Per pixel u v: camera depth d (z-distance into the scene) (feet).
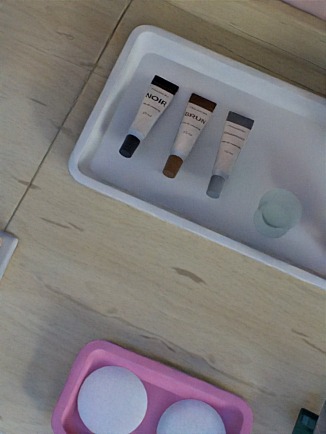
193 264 2.455
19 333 2.331
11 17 2.643
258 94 2.647
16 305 2.355
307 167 2.590
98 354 2.314
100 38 2.658
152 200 2.494
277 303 2.448
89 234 2.447
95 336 2.353
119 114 2.571
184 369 2.354
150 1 2.723
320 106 2.611
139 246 2.453
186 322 2.397
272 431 2.330
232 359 2.380
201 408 2.298
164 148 2.553
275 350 2.403
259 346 2.401
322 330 2.439
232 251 2.483
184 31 2.703
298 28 2.555
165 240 2.469
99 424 2.251
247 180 2.552
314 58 2.651
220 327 2.405
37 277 2.387
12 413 2.262
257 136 2.604
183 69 2.648
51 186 2.480
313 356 2.411
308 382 2.385
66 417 2.255
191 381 2.293
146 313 2.392
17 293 2.366
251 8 2.566
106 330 2.363
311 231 2.523
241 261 2.476
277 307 2.445
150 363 2.295
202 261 2.462
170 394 2.318
